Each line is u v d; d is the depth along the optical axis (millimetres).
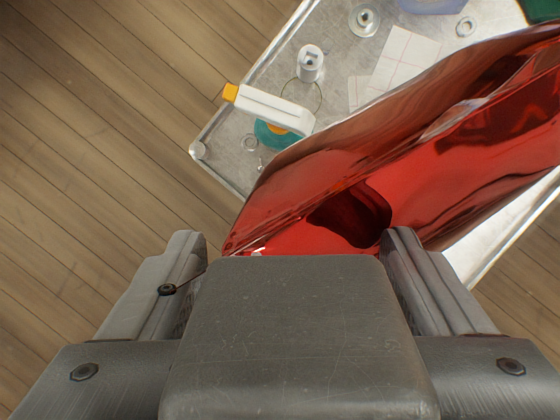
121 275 1499
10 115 1497
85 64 1484
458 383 82
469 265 675
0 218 1506
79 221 1498
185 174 1482
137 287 132
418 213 183
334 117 676
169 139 1481
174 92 1476
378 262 78
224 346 57
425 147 160
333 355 55
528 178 198
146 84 1479
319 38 674
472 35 666
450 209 191
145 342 93
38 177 1498
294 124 458
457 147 167
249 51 1464
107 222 1495
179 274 139
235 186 682
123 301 125
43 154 1496
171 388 52
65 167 1495
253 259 79
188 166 1481
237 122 681
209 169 663
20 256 1507
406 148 146
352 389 51
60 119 1493
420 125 164
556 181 663
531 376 84
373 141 170
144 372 85
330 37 673
